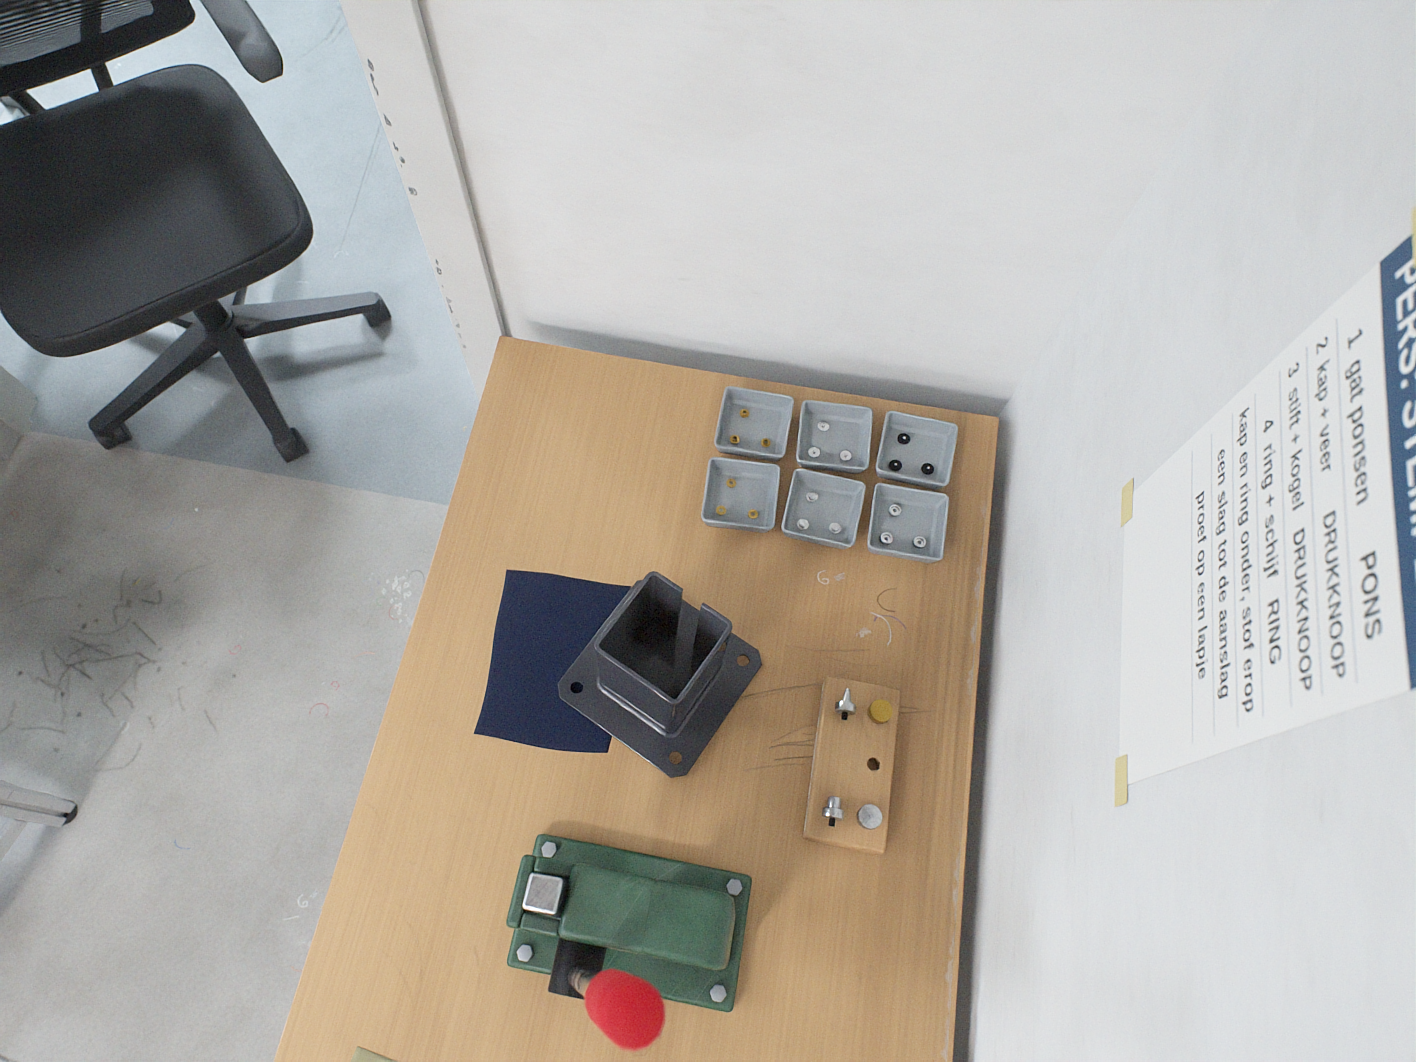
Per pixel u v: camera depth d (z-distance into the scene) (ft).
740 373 3.834
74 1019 5.171
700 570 3.270
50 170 5.297
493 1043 2.757
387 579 6.045
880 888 2.908
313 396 6.510
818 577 3.263
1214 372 2.058
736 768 3.030
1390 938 1.306
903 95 2.537
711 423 3.475
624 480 3.391
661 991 2.750
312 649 5.881
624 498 3.366
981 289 3.146
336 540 6.138
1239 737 1.707
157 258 5.123
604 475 3.398
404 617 5.956
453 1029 2.769
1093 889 2.186
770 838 2.956
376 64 2.714
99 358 6.600
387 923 2.867
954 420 3.483
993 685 3.197
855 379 3.728
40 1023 5.167
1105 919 2.103
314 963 2.829
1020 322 3.259
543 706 3.093
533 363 3.561
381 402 6.499
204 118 5.441
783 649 3.171
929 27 2.354
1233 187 2.146
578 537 3.311
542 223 3.249
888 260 3.099
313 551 6.110
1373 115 1.703
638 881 2.193
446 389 6.539
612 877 2.195
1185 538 2.038
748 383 3.536
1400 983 1.284
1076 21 2.280
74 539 6.130
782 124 2.691
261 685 5.801
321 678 5.817
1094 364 2.805
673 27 2.482
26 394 6.376
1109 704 2.269
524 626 3.184
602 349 3.864
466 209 3.185
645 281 3.420
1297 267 1.819
